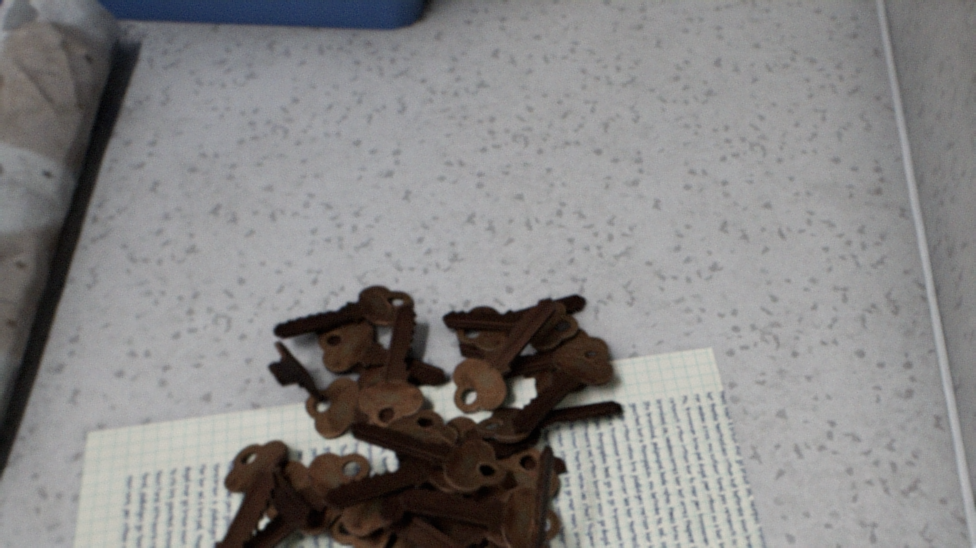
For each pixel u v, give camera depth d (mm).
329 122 367
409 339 303
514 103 376
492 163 359
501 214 346
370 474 290
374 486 261
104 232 335
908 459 300
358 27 394
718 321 325
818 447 301
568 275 332
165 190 346
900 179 362
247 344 313
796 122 376
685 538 283
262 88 375
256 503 257
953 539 286
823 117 378
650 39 399
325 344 308
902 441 303
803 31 405
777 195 356
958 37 315
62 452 290
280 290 324
